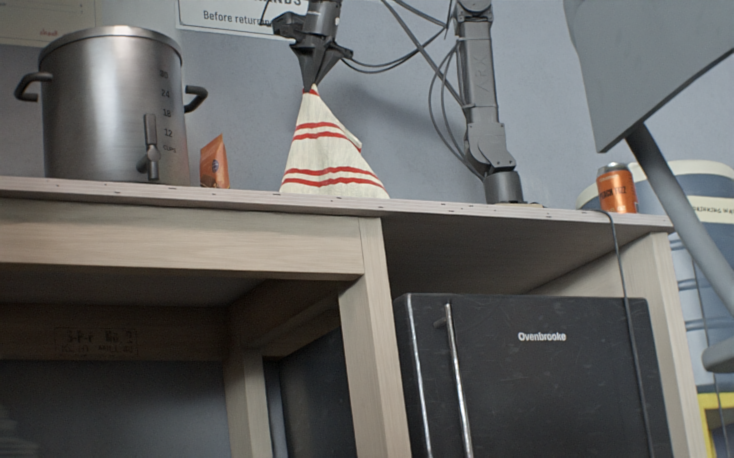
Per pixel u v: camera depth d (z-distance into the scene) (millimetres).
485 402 2033
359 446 2010
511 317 2107
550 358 2118
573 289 2499
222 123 2660
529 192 2976
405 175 2831
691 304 2584
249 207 1947
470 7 2282
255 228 1953
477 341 2062
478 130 2227
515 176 2214
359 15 2909
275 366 2546
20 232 1779
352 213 2031
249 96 2710
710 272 1092
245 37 2751
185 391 2443
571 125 3100
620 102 1036
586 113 3135
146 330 2367
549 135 3058
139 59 2131
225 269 1910
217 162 2235
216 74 2690
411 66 2932
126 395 2386
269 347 2472
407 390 2011
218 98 2674
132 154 2073
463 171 2907
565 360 2131
